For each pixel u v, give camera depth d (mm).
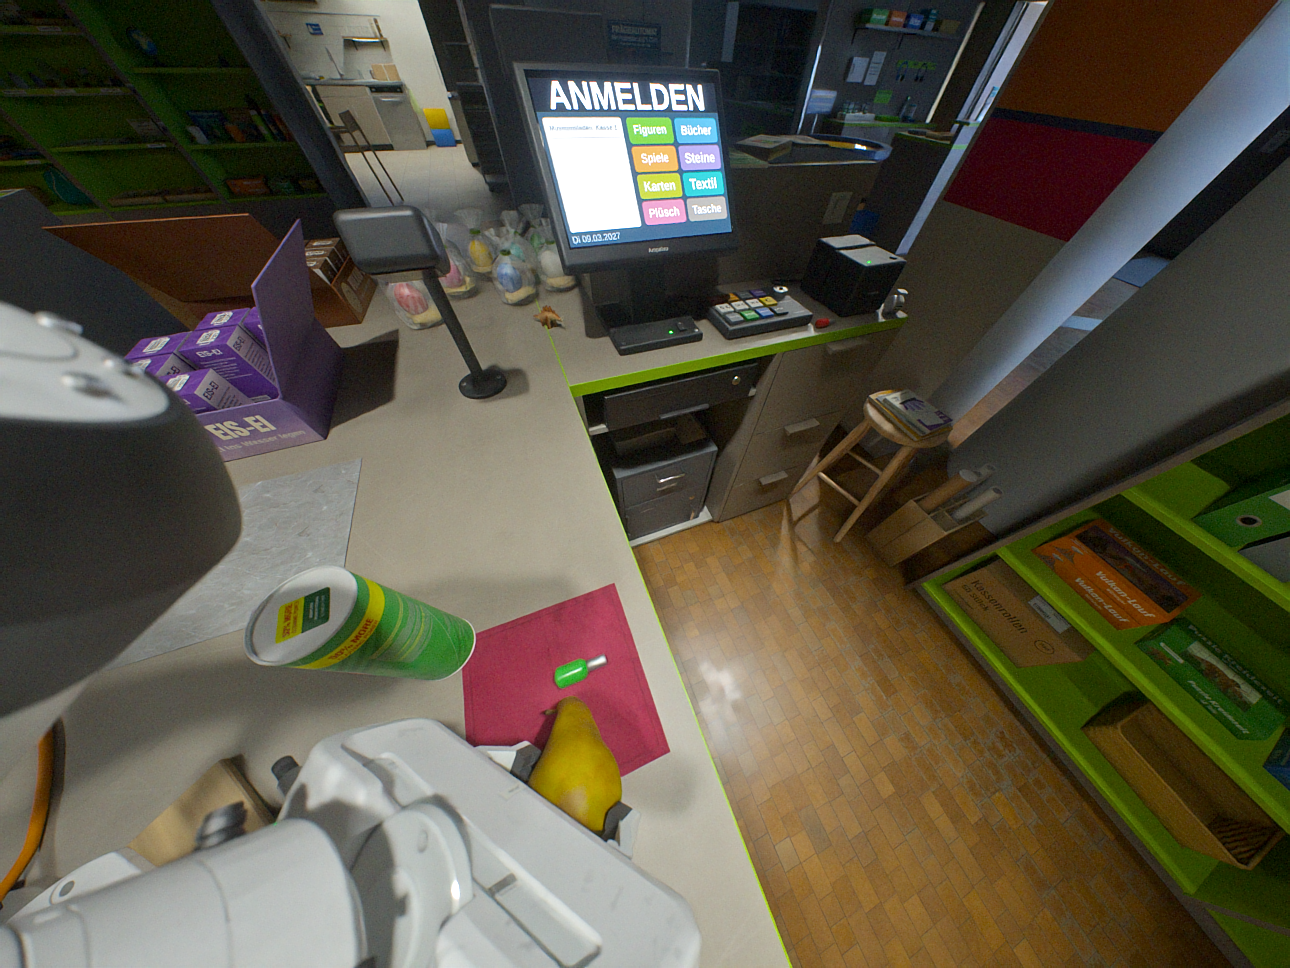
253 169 3064
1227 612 861
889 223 3755
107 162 2746
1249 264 853
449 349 708
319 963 73
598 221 564
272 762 299
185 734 309
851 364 948
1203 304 930
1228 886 794
